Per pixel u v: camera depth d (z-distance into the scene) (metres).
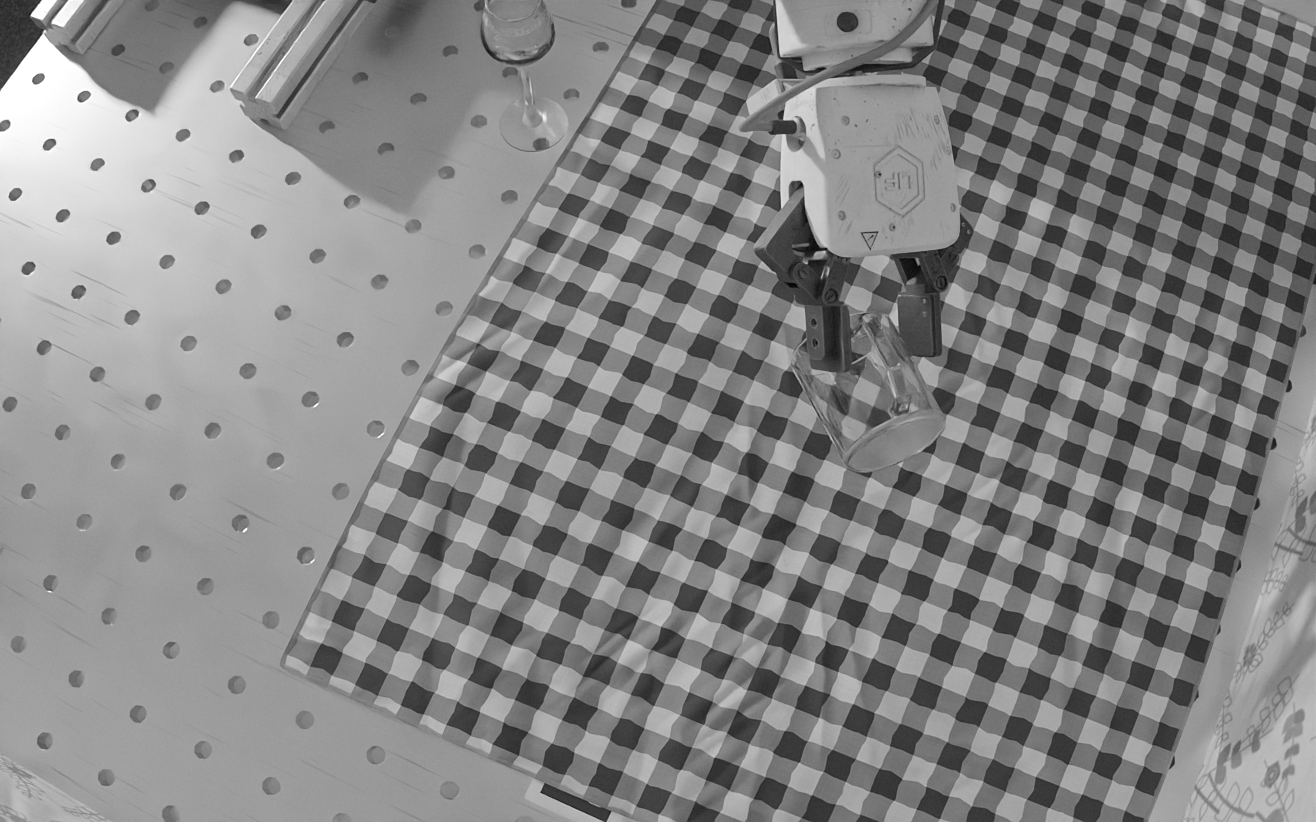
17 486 0.744
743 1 0.873
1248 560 0.741
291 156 0.826
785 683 0.713
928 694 0.712
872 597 0.731
